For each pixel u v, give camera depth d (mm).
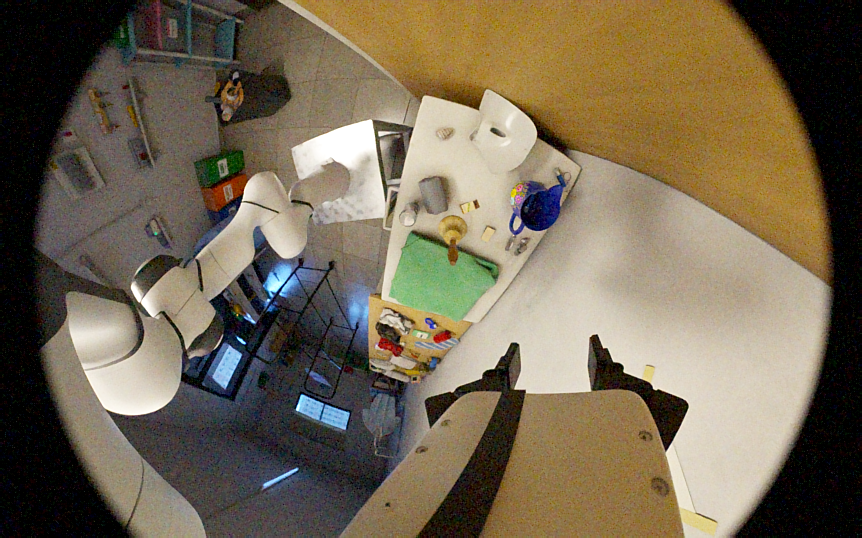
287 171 1199
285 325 3171
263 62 447
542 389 331
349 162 568
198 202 815
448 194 452
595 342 90
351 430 2696
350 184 627
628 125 91
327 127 978
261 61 433
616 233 244
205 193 791
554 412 50
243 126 807
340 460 2105
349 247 1728
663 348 108
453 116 320
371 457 2368
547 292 441
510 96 233
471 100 370
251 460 817
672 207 115
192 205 748
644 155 114
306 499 694
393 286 678
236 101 403
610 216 261
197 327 138
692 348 64
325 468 1807
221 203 960
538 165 364
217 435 755
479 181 419
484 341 721
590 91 88
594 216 310
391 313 851
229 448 718
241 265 274
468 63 154
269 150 1037
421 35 98
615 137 140
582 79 78
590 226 322
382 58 175
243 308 1525
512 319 576
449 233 466
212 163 683
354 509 841
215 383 2370
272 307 2945
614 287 235
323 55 560
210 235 744
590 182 322
